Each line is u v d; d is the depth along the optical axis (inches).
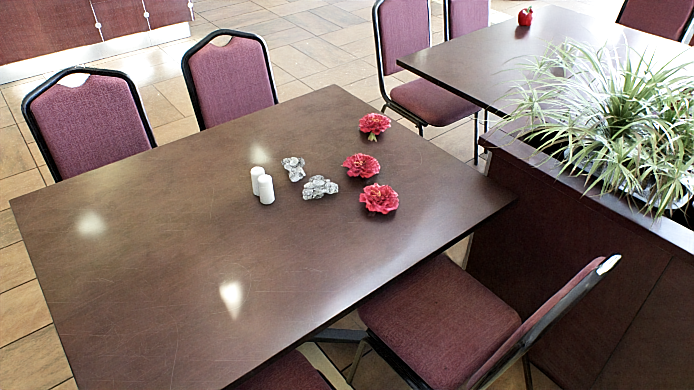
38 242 52.22
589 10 193.62
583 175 54.71
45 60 146.96
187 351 42.10
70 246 51.77
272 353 41.97
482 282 74.00
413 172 62.04
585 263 57.13
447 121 95.31
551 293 63.42
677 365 52.73
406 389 70.39
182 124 126.33
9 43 136.46
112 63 154.57
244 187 59.59
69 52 149.94
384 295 60.33
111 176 61.22
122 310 45.40
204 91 80.18
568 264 59.23
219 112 82.86
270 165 63.12
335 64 154.48
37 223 54.52
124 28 153.44
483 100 76.64
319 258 50.54
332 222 54.78
